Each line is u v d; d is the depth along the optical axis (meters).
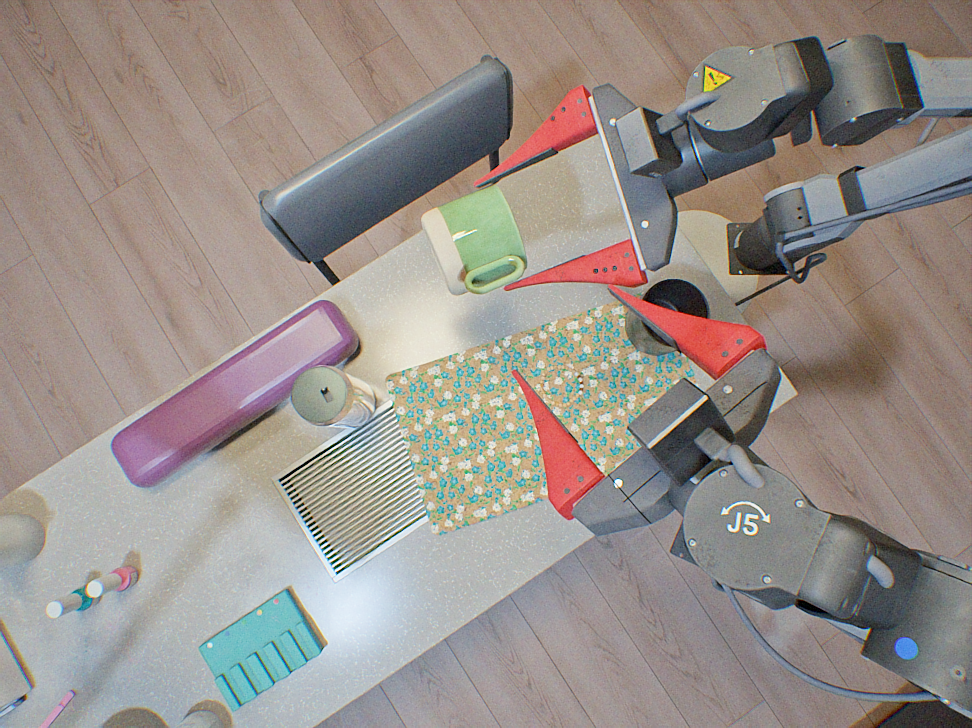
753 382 0.386
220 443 0.868
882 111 0.422
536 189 0.918
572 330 0.889
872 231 1.708
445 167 0.963
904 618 0.279
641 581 1.587
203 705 0.826
